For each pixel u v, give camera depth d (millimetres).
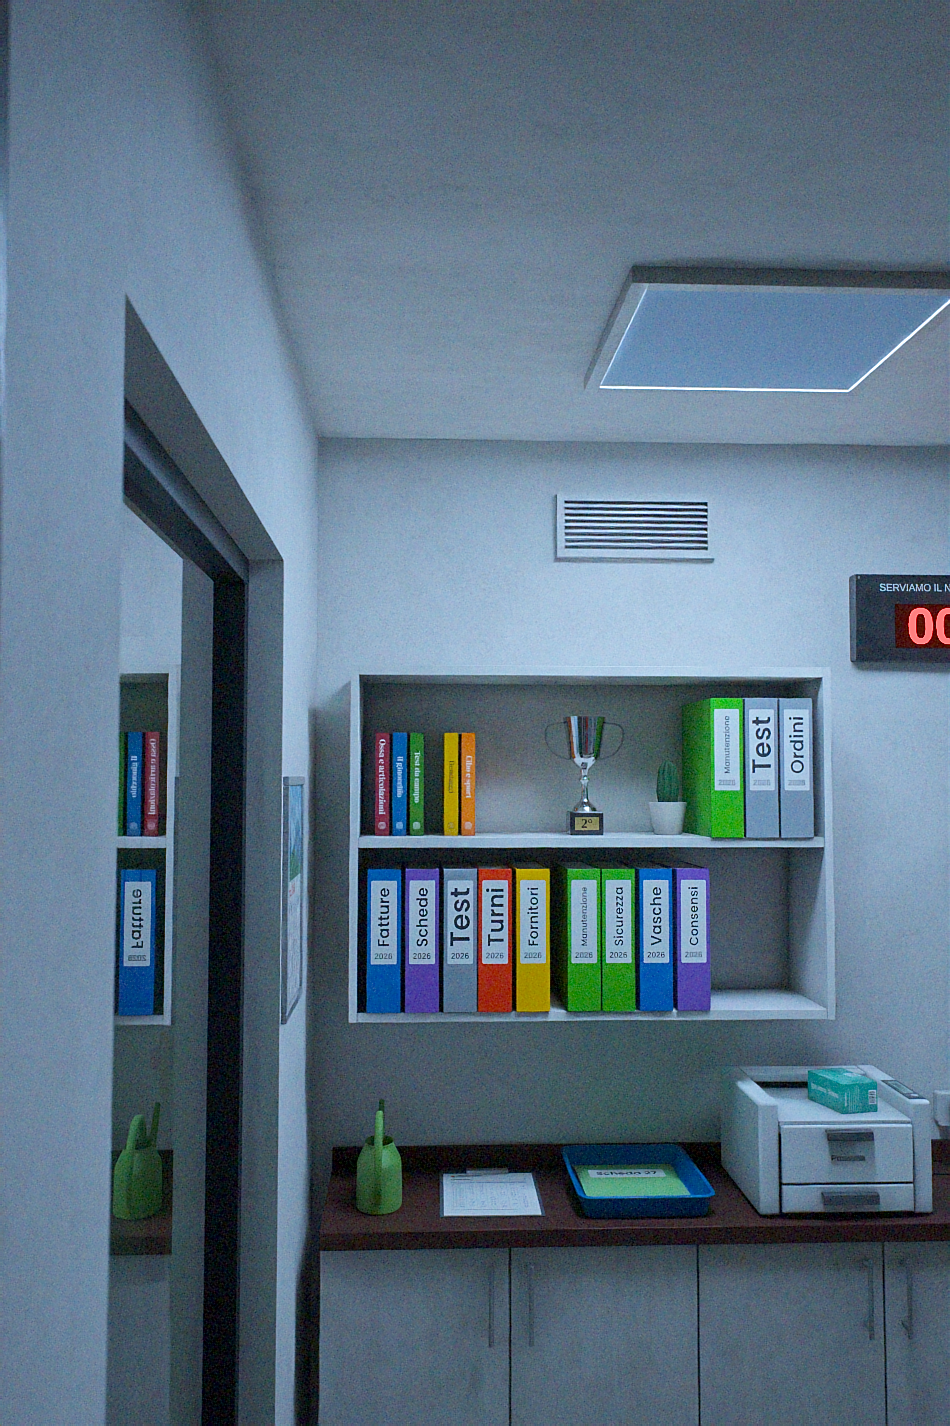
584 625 3182
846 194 1854
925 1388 2696
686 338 2384
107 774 999
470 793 2937
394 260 2090
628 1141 3120
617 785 3153
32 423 800
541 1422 2651
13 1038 768
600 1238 2657
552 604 3181
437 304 2283
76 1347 918
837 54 1498
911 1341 2700
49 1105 845
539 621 3177
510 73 1537
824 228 1968
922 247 2039
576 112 1626
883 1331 2698
